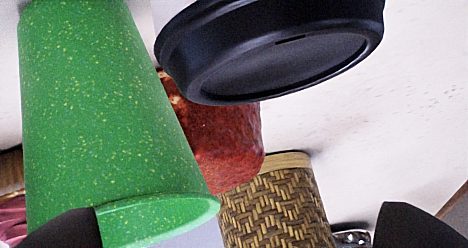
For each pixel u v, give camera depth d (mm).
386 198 1107
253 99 298
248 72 278
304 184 792
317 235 778
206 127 542
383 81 692
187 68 263
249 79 285
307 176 800
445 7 587
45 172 404
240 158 553
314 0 252
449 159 1000
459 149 968
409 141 881
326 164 878
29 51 428
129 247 463
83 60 416
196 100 283
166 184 399
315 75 299
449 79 731
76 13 426
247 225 777
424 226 77
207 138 541
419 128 846
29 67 426
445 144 931
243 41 251
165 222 460
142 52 435
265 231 770
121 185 392
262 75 285
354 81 674
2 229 610
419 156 950
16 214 604
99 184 392
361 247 1204
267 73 284
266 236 769
